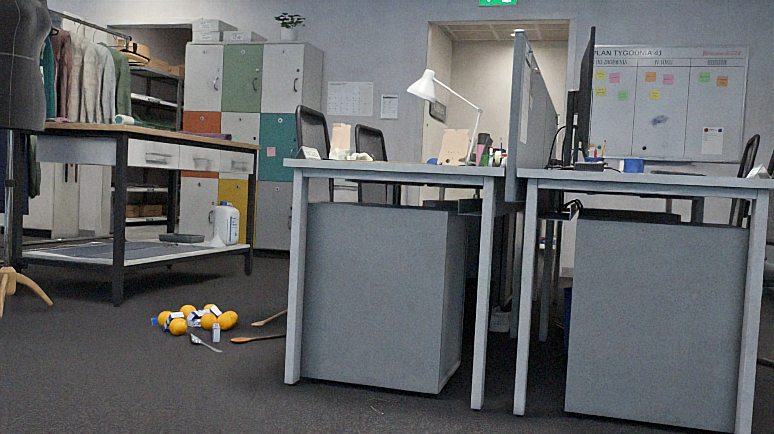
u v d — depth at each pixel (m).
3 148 4.049
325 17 6.336
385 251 2.276
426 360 2.251
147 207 9.257
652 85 5.599
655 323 2.061
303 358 2.366
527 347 2.099
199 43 6.199
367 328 2.301
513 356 2.914
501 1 5.875
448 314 2.405
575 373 2.127
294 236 2.289
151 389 2.216
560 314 3.994
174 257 3.991
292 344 2.303
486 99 10.547
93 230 7.065
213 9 6.634
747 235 1.987
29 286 3.332
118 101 4.727
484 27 9.615
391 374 2.284
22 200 3.701
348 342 2.321
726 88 5.455
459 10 6.009
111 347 2.719
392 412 2.113
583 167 2.119
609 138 5.700
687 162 5.561
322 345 2.346
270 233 6.051
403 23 6.144
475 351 2.141
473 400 2.147
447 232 2.231
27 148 4.129
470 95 10.610
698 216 2.984
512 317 3.210
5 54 3.095
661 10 5.577
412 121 6.151
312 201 3.025
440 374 2.333
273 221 6.039
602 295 2.099
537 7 5.833
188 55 6.208
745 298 1.976
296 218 2.285
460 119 10.663
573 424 2.089
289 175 5.986
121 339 2.857
